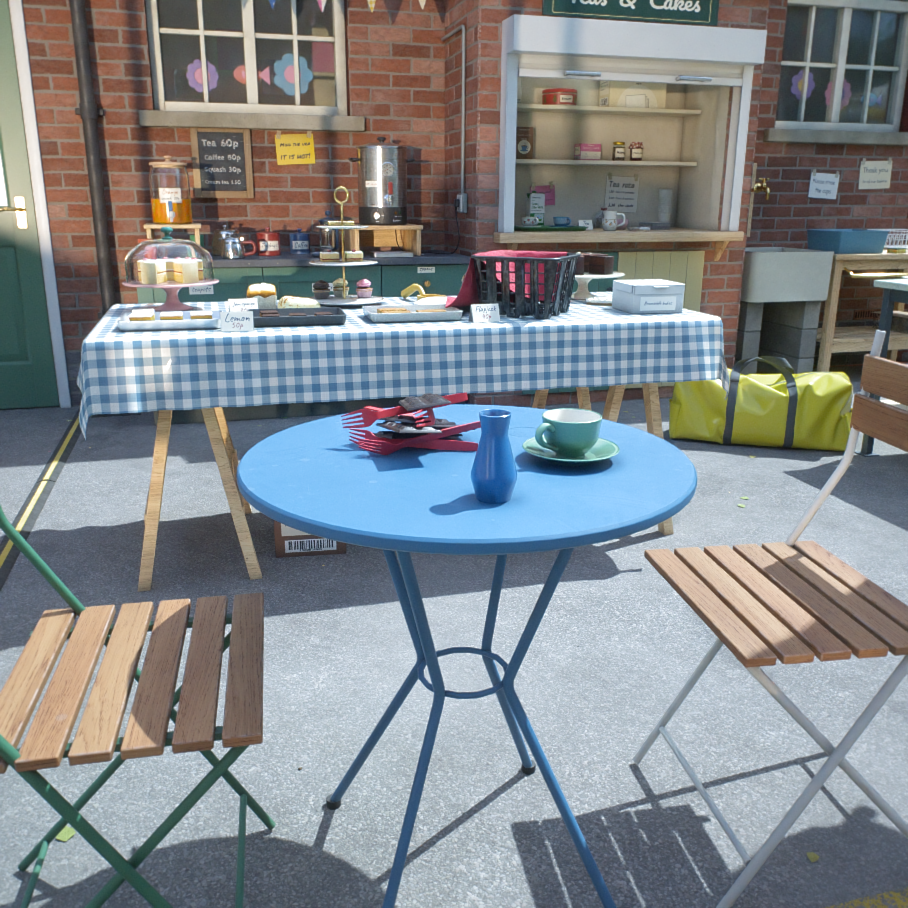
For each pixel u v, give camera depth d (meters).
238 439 4.018
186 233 4.550
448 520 1.014
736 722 1.861
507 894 1.398
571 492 1.113
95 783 1.417
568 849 1.496
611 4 4.174
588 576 2.577
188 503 3.176
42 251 4.376
